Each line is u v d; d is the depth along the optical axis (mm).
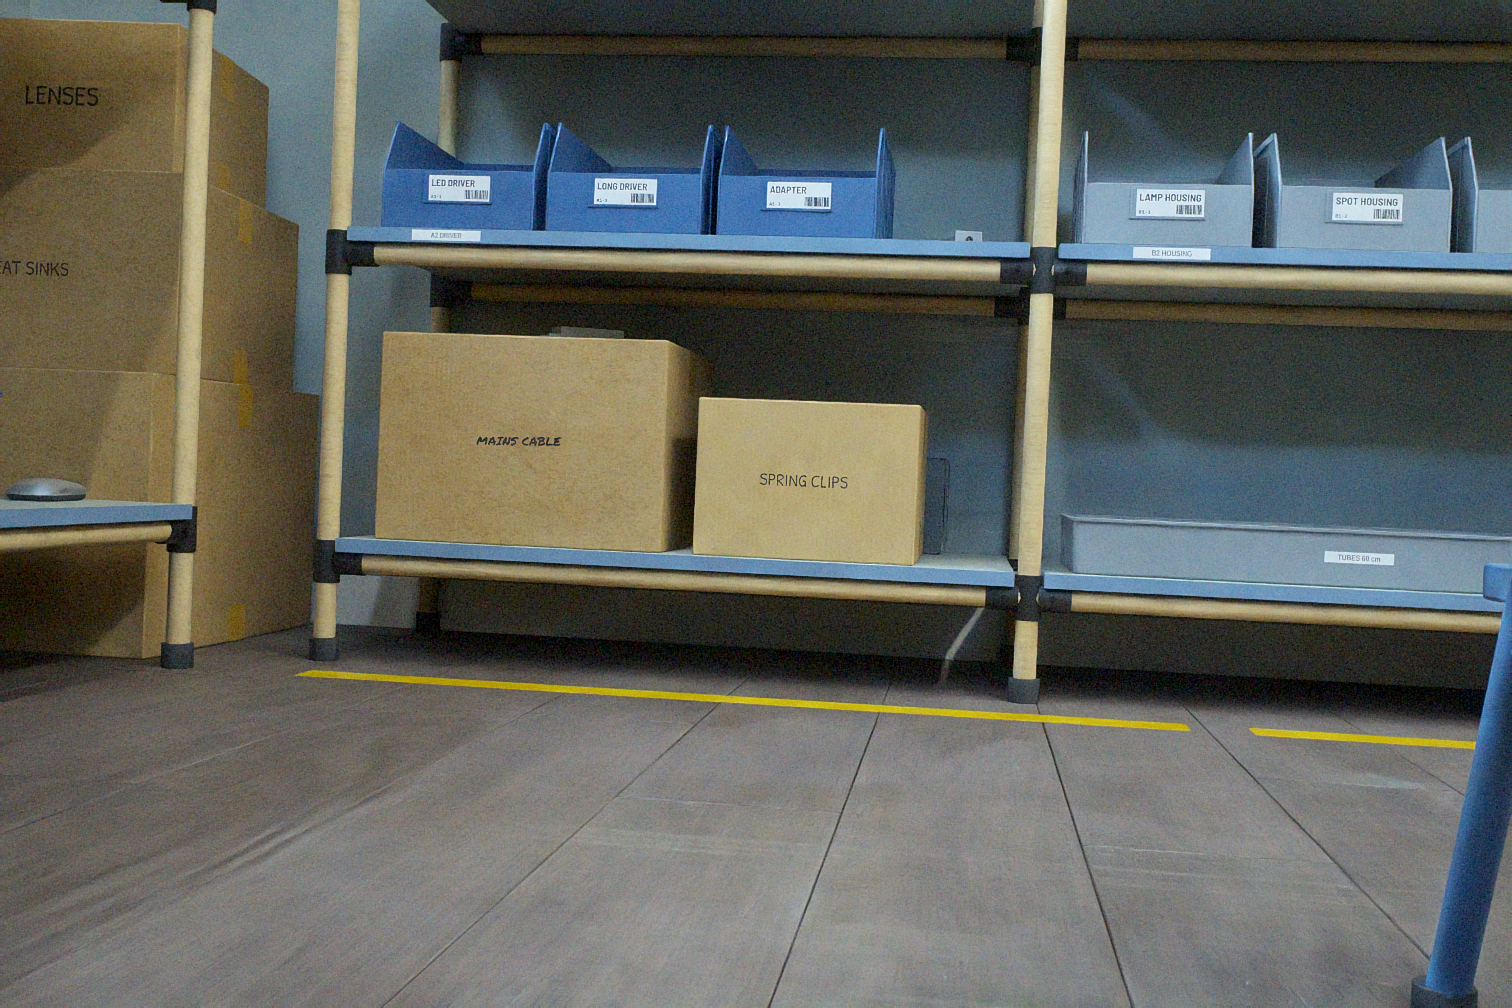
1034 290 1924
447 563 2023
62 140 2067
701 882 1027
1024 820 1259
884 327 2393
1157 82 2337
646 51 2396
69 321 2033
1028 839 1193
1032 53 2317
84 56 2064
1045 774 1464
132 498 1980
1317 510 2315
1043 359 1924
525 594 2457
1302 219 1891
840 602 2394
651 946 885
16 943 841
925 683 2083
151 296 2026
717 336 2426
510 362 2030
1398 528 2301
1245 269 1893
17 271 2037
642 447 2008
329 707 1672
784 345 2413
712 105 2423
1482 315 2241
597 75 2445
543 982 815
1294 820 1310
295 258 2430
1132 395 2347
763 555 1991
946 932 937
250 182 2336
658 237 1975
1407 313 2254
